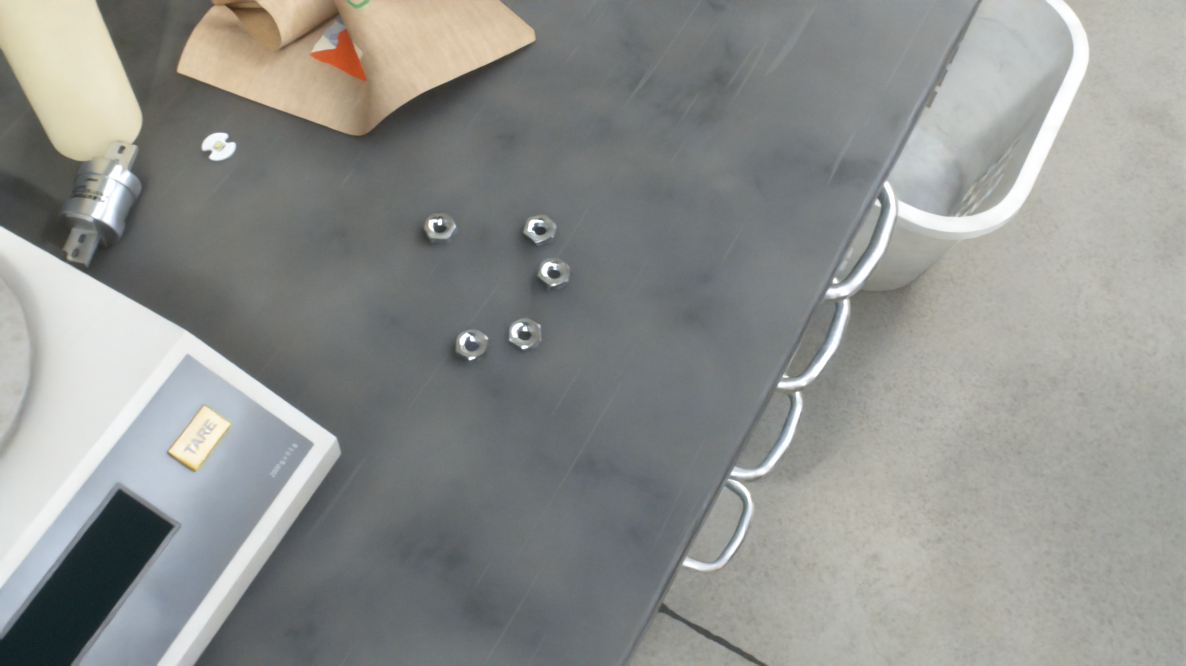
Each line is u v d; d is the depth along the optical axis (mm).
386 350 609
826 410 1590
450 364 608
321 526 568
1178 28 1913
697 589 1476
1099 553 1522
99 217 604
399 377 603
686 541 574
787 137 680
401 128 670
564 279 626
